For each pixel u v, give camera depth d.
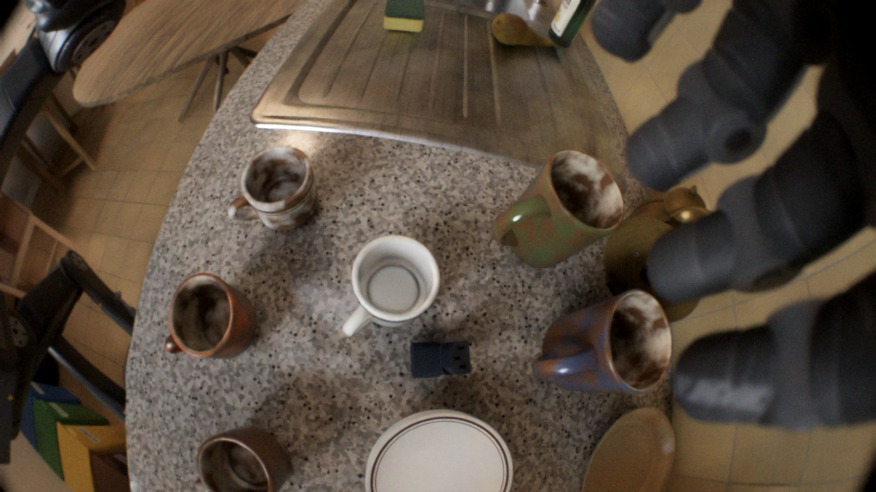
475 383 0.248
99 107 1.161
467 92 0.369
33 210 0.781
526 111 0.380
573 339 0.218
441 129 0.331
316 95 0.327
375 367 0.238
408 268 0.255
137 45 0.524
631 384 0.199
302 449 0.203
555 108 0.401
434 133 0.326
